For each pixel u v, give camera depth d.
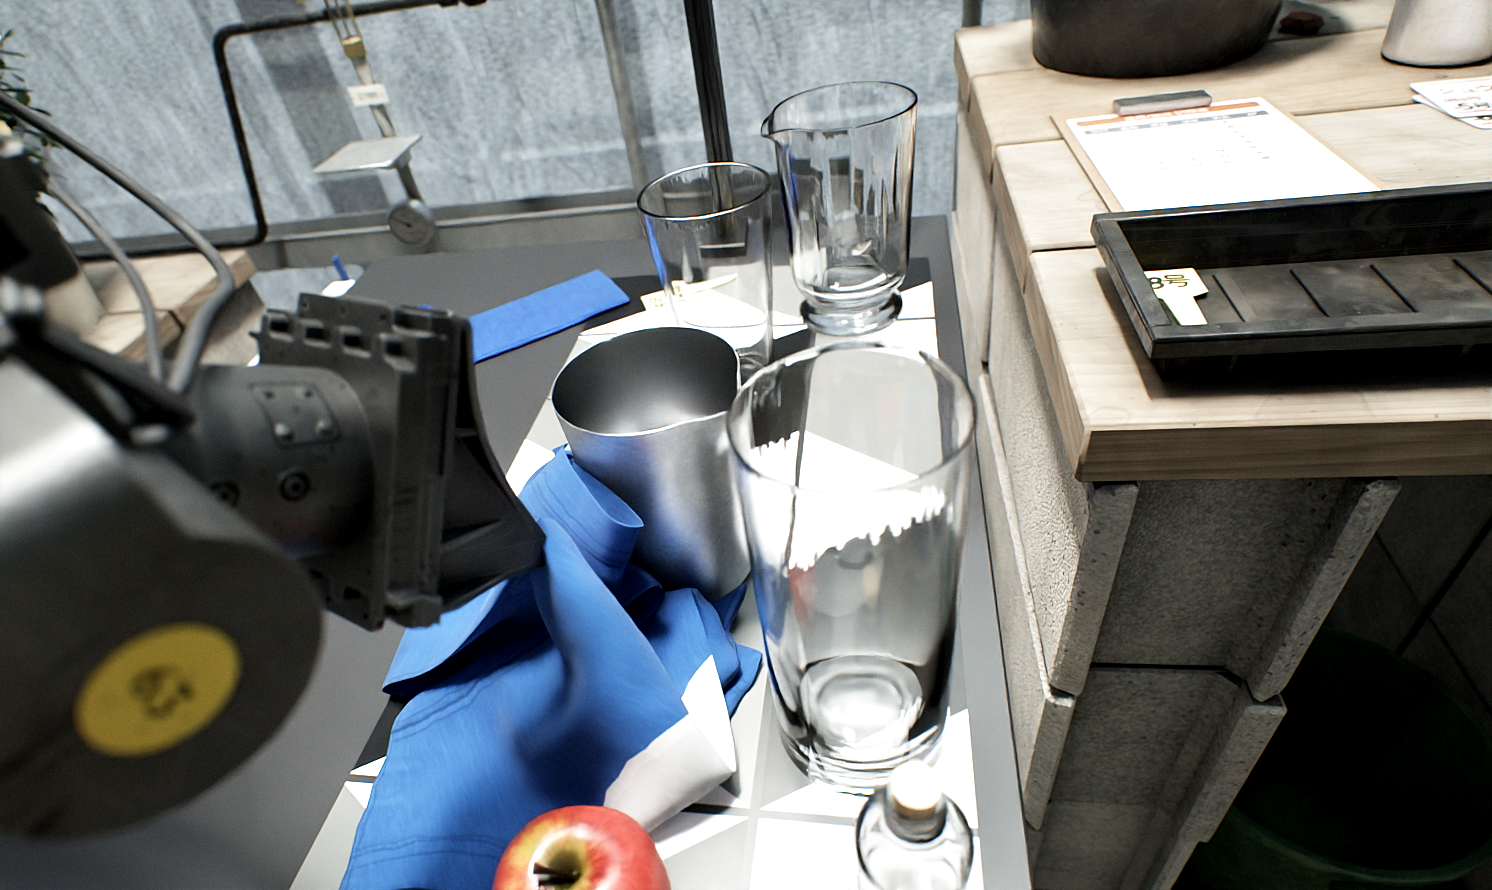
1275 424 0.369
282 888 0.354
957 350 0.586
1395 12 0.650
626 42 1.238
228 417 0.198
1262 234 0.454
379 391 0.224
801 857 0.328
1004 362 0.698
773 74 1.247
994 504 0.742
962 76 0.871
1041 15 0.760
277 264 1.444
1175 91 0.690
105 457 0.116
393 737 0.397
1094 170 0.590
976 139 0.830
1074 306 0.464
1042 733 0.566
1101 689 0.554
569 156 1.379
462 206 1.407
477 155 1.404
